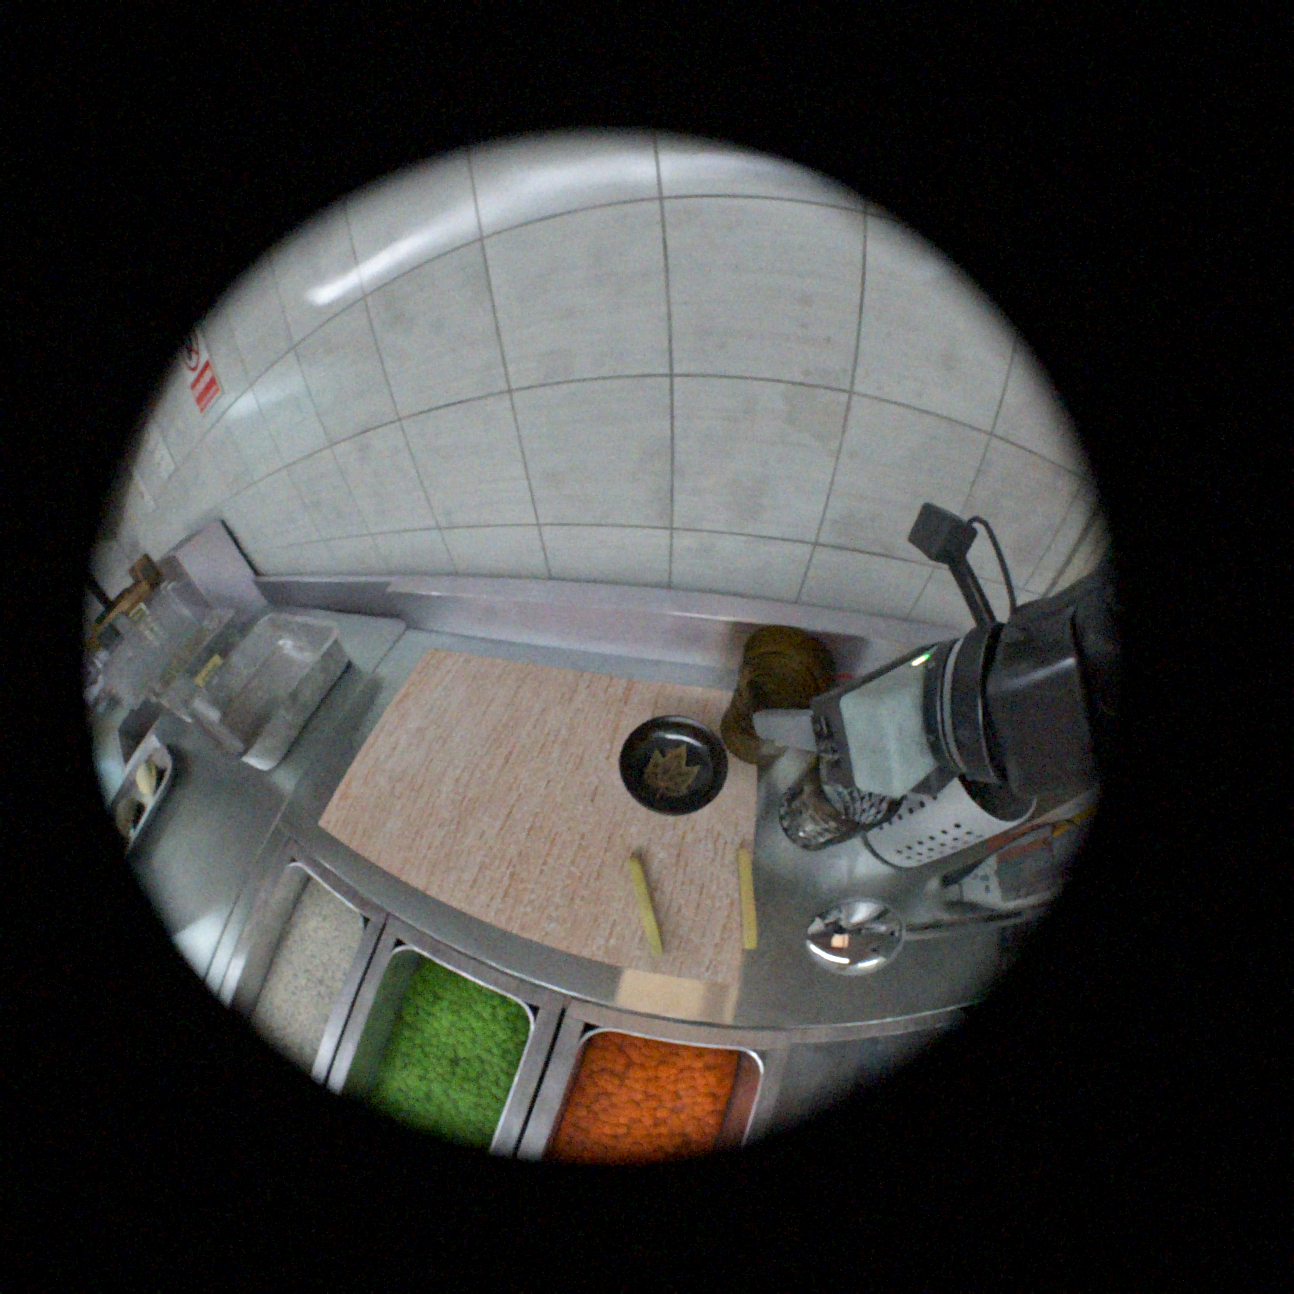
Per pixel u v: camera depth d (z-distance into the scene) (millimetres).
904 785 102
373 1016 156
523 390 260
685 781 290
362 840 273
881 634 296
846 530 275
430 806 301
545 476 324
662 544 351
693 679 384
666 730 314
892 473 220
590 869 254
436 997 196
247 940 172
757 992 166
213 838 250
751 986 170
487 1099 130
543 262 170
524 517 367
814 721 161
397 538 438
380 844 271
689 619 348
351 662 466
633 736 300
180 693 362
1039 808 574
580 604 374
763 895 220
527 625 423
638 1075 149
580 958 202
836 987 152
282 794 307
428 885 245
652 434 268
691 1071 147
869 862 216
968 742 84
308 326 210
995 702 72
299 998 162
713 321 185
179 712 364
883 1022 118
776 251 130
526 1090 121
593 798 299
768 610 337
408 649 471
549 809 295
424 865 258
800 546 305
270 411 298
